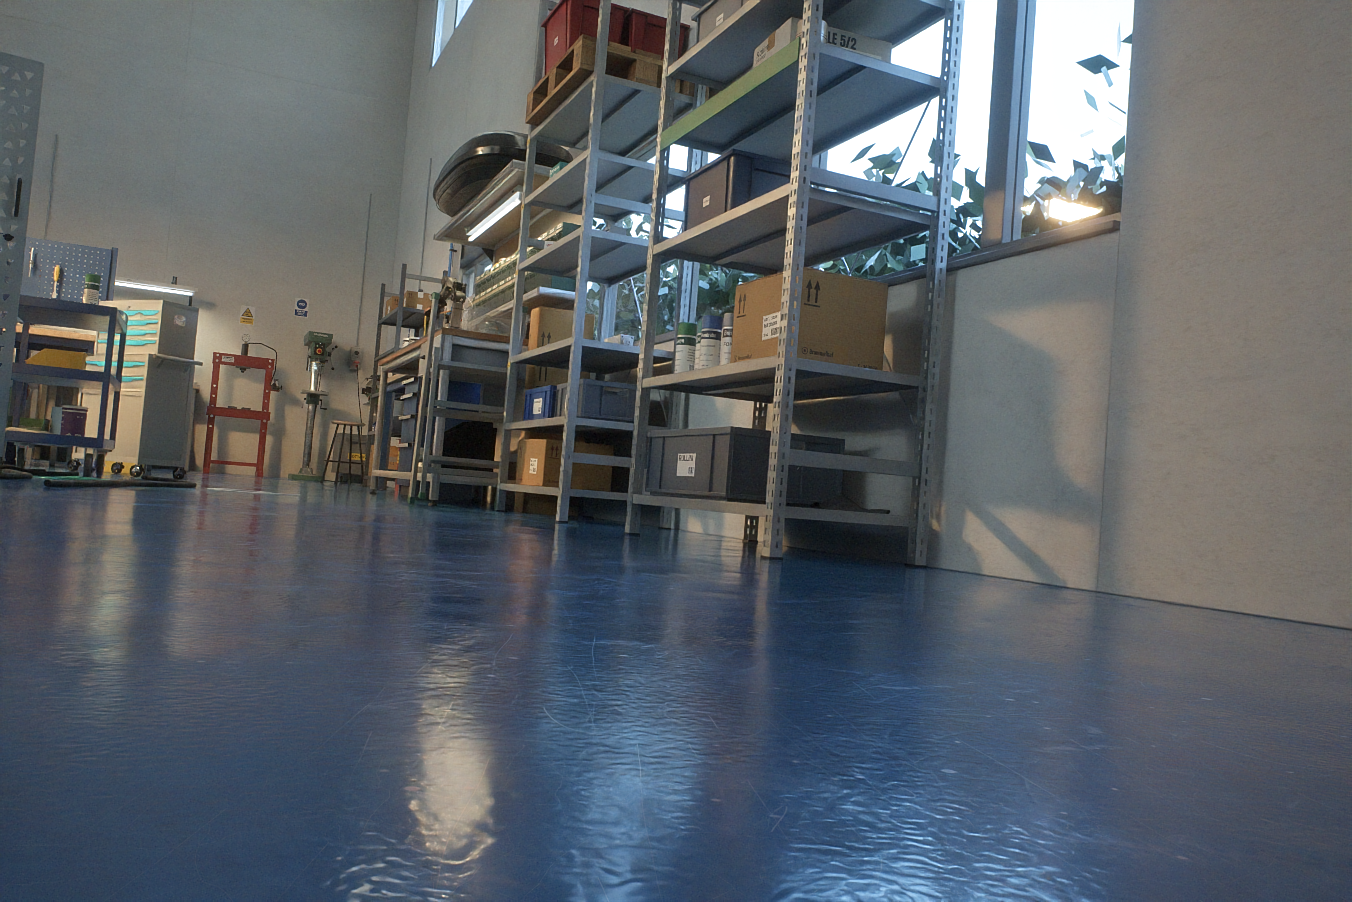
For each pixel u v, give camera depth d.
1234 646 1.415
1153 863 0.454
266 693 0.651
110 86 11.101
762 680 0.844
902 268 6.637
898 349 3.178
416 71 12.133
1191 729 0.778
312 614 1.017
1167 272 2.305
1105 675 1.032
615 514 5.178
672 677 0.825
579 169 4.625
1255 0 2.165
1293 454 2.002
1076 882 0.422
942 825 0.485
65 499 2.891
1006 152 2.943
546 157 5.713
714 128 3.515
